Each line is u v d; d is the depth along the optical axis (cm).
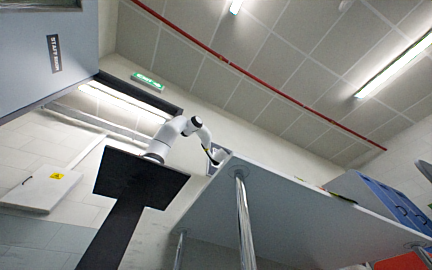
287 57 221.0
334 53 218.3
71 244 178.1
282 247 108.5
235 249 114.5
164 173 69.3
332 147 313.5
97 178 71.9
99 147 261.4
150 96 193.4
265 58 221.9
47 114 262.7
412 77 235.8
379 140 300.3
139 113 271.8
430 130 261.3
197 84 245.6
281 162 236.7
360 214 80.2
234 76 236.7
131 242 92.0
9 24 92.0
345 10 190.6
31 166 208.6
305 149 318.9
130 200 63.6
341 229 89.8
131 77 198.3
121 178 71.8
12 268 154.2
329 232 92.7
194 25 202.8
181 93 237.2
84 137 262.2
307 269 128.7
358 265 166.3
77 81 153.8
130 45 219.1
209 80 241.3
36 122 247.2
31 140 228.2
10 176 194.6
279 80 239.0
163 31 207.9
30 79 113.4
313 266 124.3
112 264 50.5
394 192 225.6
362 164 315.1
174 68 233.1
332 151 319.6
